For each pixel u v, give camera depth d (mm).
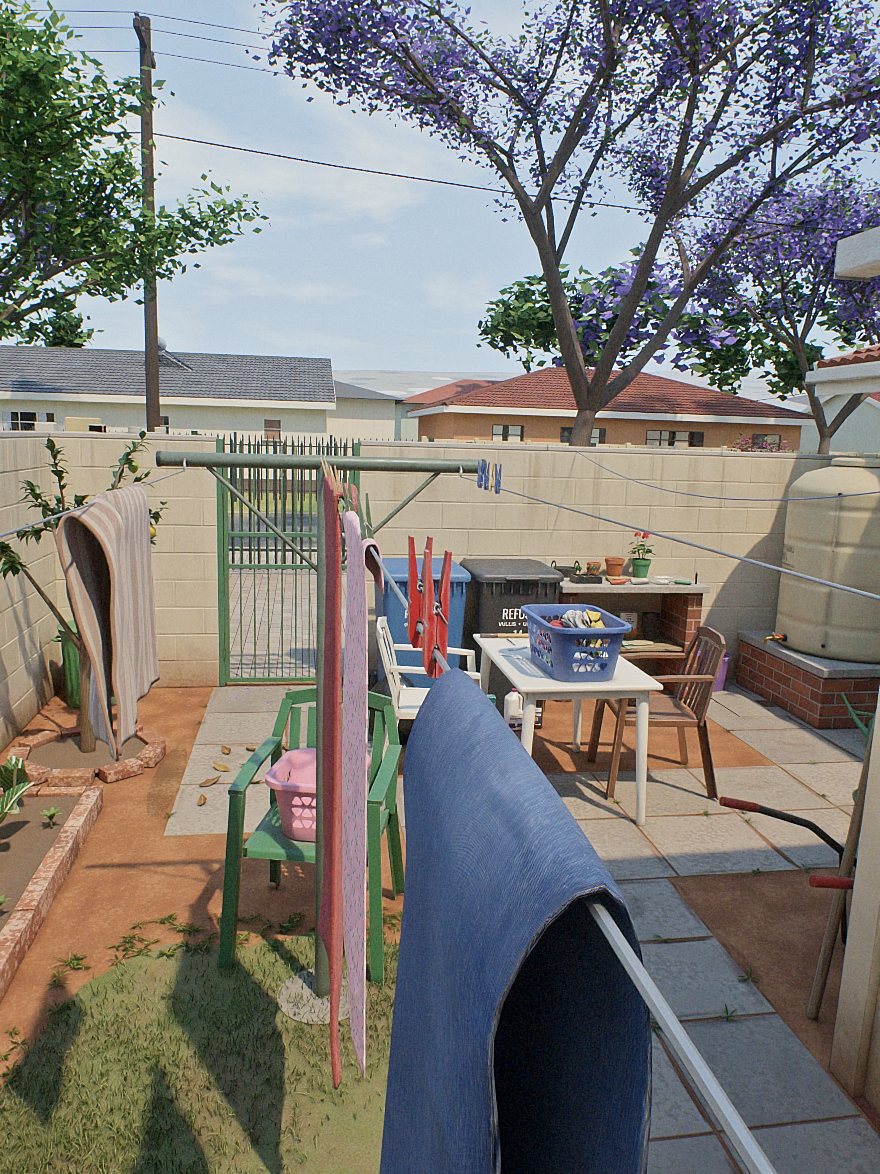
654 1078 2519
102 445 5850
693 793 4611
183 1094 2401
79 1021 2683
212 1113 2337
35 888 3250
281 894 3479
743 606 6814
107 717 1365
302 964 3017
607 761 5048
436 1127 298
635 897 3532
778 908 3483
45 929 3177
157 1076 2465
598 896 248
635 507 6525
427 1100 322
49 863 3439
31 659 5423
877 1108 2397
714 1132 2326
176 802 4301
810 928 3342
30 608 5404
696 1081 162
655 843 4018
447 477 6260
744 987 2958
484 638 4894
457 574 5457
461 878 281
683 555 6657
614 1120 243
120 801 4297
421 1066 341
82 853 3758
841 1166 2217
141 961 3001
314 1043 2612
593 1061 260
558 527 6459
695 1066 165
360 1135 2280
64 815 3929
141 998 2792
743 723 5804
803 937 3279
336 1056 1822
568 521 6463
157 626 6125
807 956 3155
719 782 4773
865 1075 2454
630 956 200
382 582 935
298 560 12645
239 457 2486
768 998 2907
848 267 2075
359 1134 2283
